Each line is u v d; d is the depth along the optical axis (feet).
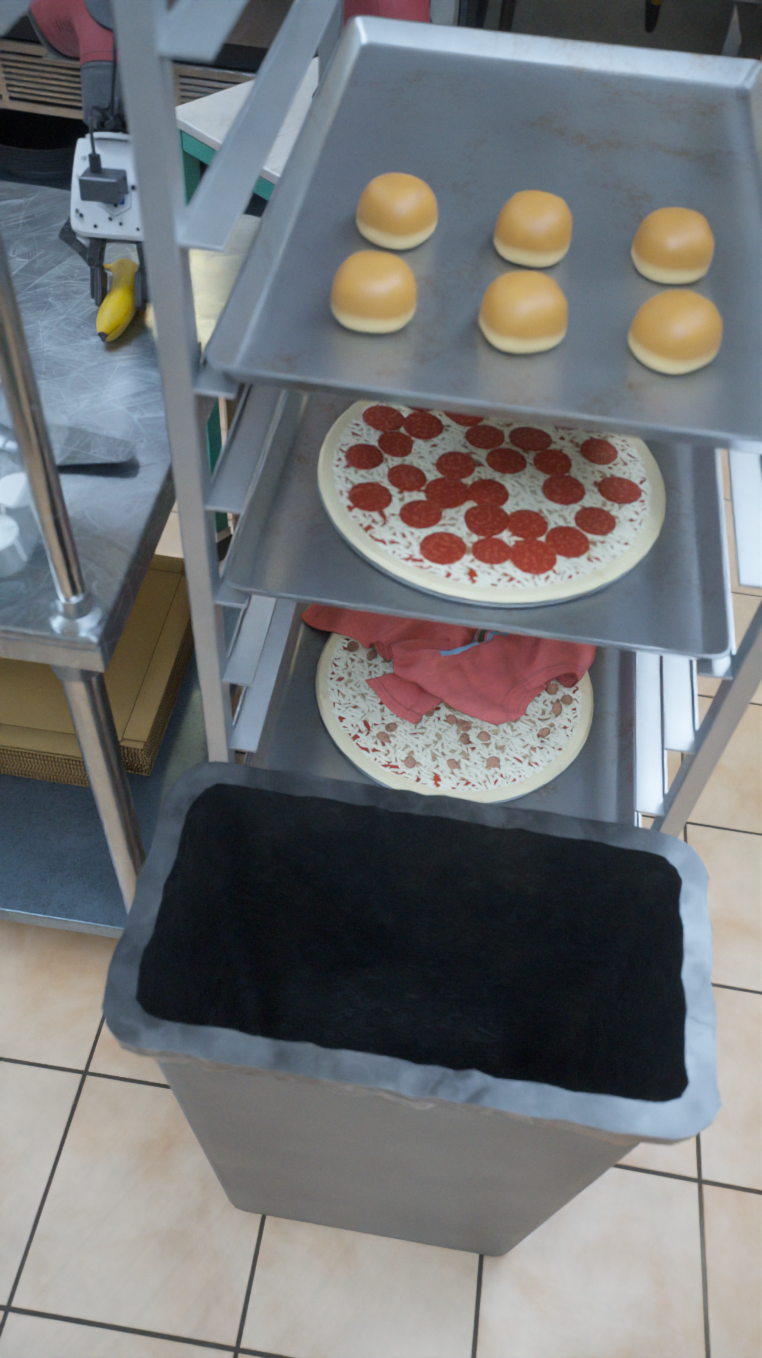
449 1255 4.852
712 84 3.851
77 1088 5.220
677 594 3.316
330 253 3.027
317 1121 3.432
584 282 3.003
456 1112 3.111
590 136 3.562
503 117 3.617
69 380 3.868
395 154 3.414
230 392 2.611
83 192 3.691
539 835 3.348
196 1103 3.481
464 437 3.685
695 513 3.555
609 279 3.020
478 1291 4.780
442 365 2.723
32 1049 5.323
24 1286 4.693
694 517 3.544
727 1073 5.437
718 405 2.678
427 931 3.898
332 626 4.615
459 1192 3.919
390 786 4.144
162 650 5.573
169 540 7.614
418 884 3.674
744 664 3.056
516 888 3.595
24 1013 5.433
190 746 5.516
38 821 5.193
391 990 4.296
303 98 5.367
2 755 5.206
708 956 3.113
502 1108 2.813
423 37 3.893
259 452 3.057
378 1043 4.682
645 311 2.714
